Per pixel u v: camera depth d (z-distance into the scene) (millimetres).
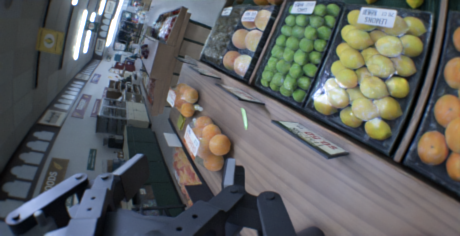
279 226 66
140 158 131
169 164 3890
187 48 2482
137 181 122
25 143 2922
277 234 61
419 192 214
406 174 244
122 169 111
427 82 308
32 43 2964
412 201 219
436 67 312
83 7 6605
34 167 2585
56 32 2679
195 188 710
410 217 212
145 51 2635
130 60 14576
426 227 183
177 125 1140
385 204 257
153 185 3167
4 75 2034
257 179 538
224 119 733
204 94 906
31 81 3279
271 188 489
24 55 2699
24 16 2306
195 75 1034
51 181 2574
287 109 500
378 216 260
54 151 3320
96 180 92
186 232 58
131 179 115
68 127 4402
